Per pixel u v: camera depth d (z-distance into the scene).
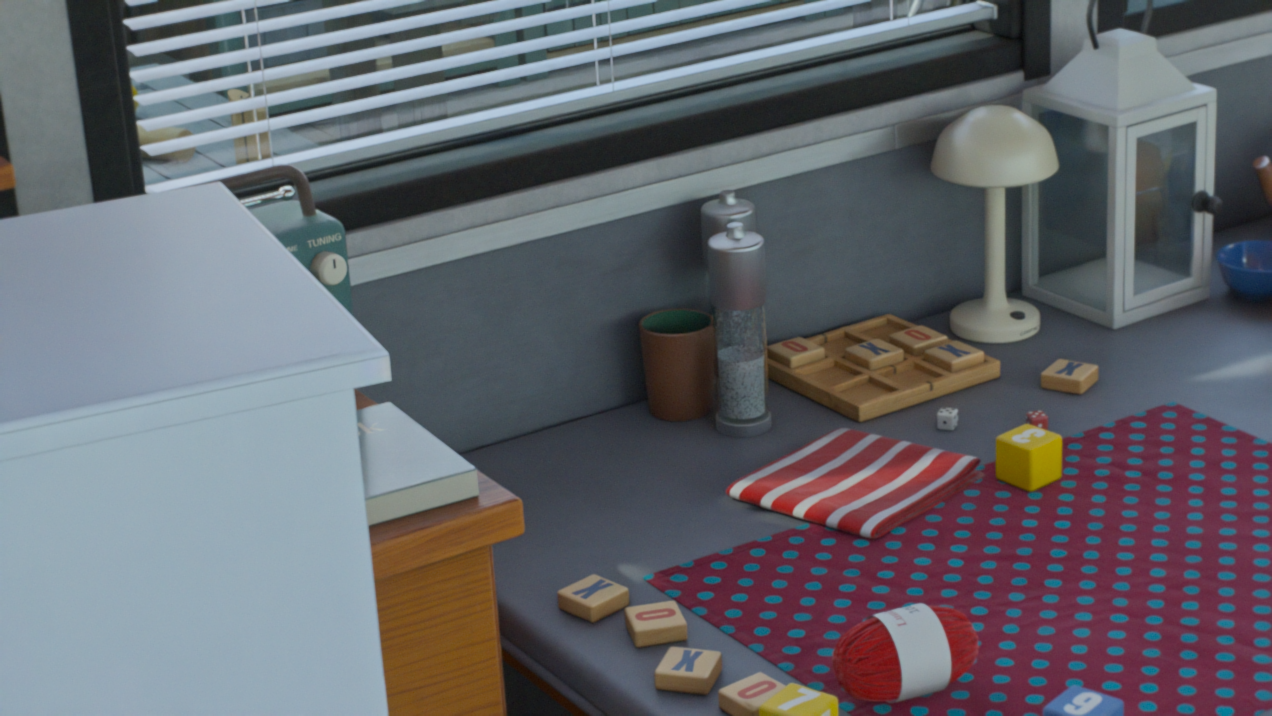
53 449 1.111
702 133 2.278
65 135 1.949
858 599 1.919
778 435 2.219
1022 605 1.895
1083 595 1.905
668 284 2.302
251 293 1.239
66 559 1.130
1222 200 2.661
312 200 1.931
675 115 2.270
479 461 2.202
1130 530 2.003
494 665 1.816
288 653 1.190
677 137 2.264
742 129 2.300
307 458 1.162
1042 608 1.889
